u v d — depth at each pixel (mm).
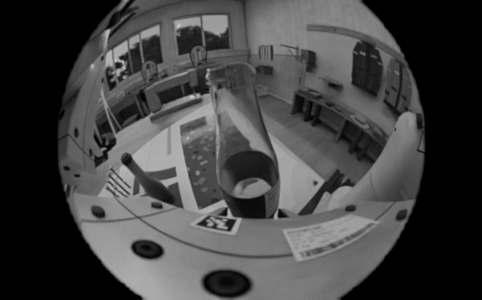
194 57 1911
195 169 389
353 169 918
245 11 1723
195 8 1236
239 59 2673
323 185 254
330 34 776
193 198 305
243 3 1522
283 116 1875
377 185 60
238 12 1713
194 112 761
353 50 595
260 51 1756
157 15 894
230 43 2316
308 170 350
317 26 842
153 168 394
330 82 1175
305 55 1198
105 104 838
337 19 477
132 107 1909
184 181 351
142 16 648
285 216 82
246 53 2639
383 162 58
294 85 1945
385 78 380
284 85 2170
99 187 257
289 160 393
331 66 1105
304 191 295
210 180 353
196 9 1270
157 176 364
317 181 312
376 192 59
